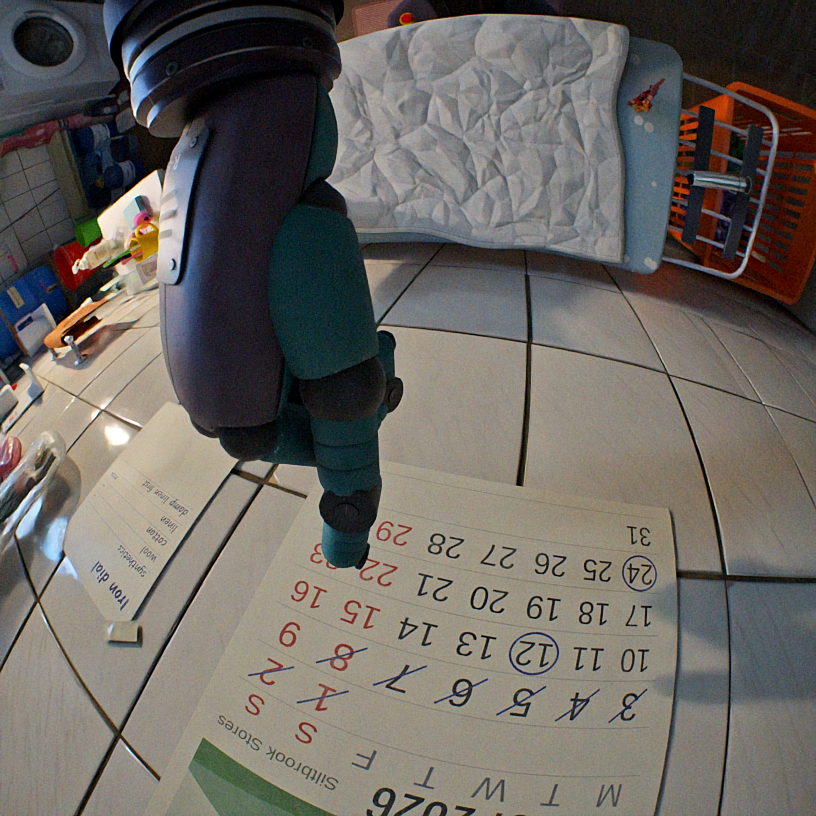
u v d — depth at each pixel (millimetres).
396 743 88
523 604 126
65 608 132
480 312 327
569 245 337
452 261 462
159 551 169
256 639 129
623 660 90
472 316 322
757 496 115
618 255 310
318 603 142
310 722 97
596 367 241
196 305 58
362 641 126
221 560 165
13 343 877
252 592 150
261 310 61
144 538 176
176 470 220
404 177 359
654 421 187
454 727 90
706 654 72
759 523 102
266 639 129
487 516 164
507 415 217
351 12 489
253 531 178
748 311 312
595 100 177
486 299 349
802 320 265
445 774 73
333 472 84
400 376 263
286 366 71
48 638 111
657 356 241
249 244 54
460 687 104
